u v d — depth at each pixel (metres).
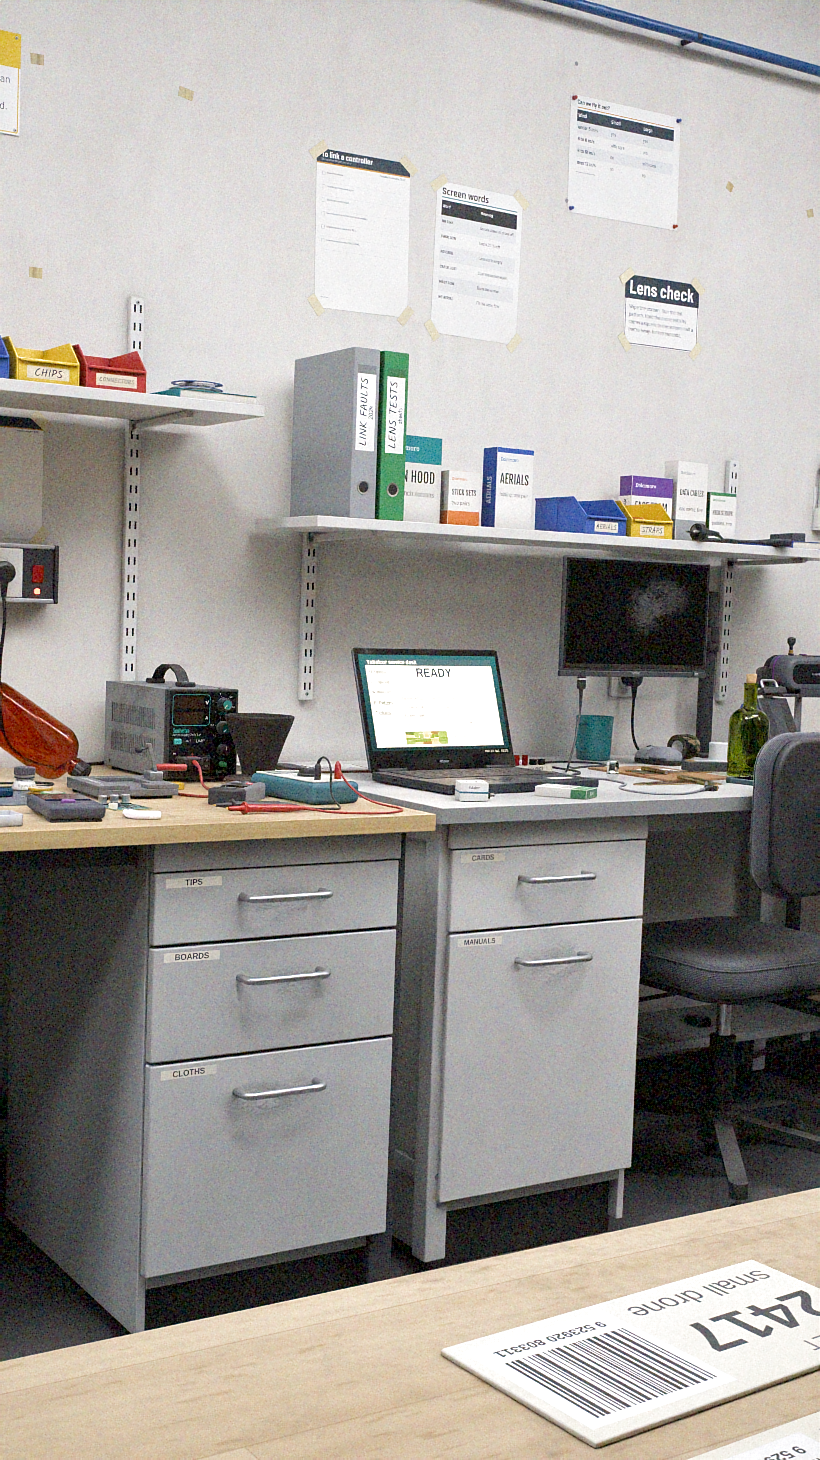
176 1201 2.392
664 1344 0.381
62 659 3.044
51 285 2.980
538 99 3.498
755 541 3.586
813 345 3.965
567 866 2.795
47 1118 2.681
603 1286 0.417
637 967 2.893
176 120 3.080
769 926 3.384
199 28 3.090
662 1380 0.363
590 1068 2.854
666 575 3.405
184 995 2.374
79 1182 2.570
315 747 3.336
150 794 2.599
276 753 2.829
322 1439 0.335
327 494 3.101
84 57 2.980
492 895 2.718
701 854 3.901
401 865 2.562
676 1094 3.829
